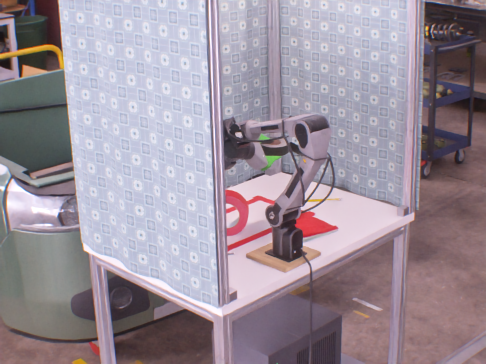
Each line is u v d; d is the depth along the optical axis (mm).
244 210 2612
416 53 2604
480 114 6908
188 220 2196
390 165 2827
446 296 4039
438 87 5595
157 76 2136
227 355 2308
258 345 2777
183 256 2249
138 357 3615
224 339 2272
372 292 4109
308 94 2988
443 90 5580
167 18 2056
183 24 2023
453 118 6814
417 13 2562
